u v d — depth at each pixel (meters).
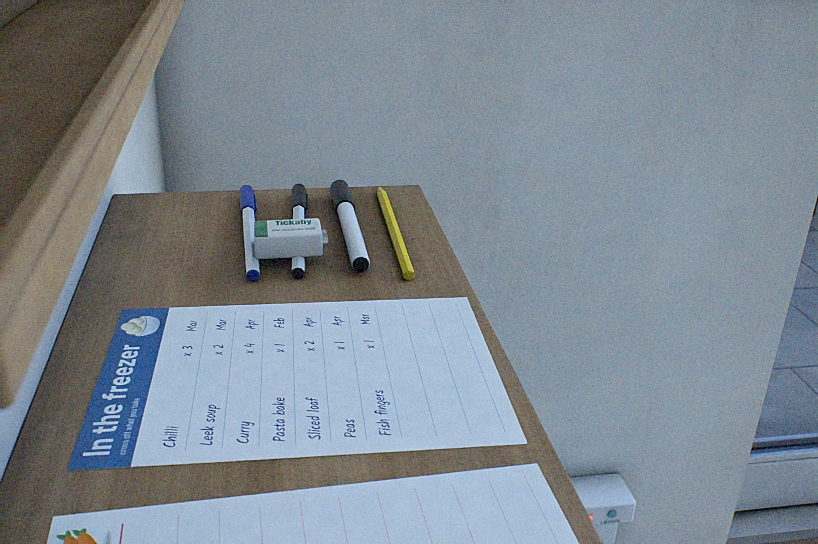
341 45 0.997
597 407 1.306
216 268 0.558
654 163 1.136
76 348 0.463
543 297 1.200
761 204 1.193
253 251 0.563
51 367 0.446
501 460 0.389
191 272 0.551
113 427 0.401
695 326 1.269
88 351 0.461
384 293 0.533
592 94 1.077
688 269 1.221
